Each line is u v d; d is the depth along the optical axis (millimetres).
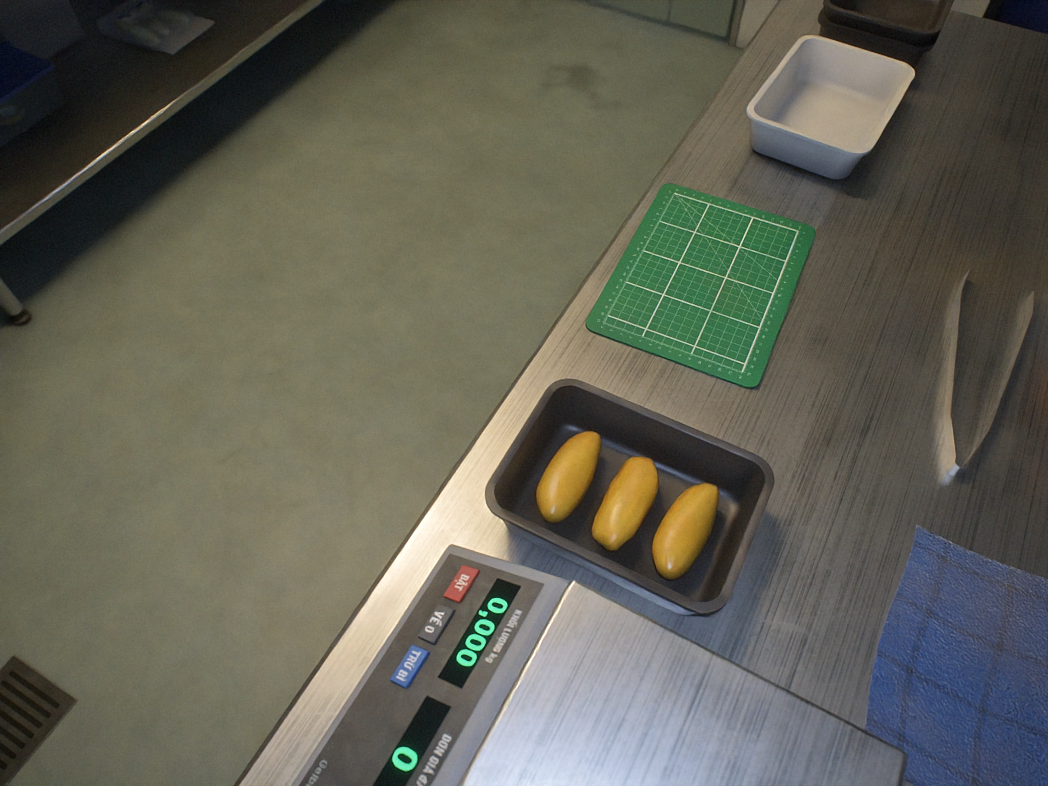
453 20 2588
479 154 2195
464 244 1991
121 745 1312
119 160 2178
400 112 2304
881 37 965
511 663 511
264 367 1766
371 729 515
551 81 2394
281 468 1617
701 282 801
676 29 2559
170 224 2031
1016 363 746
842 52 964
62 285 1908
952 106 977
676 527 609
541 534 588
